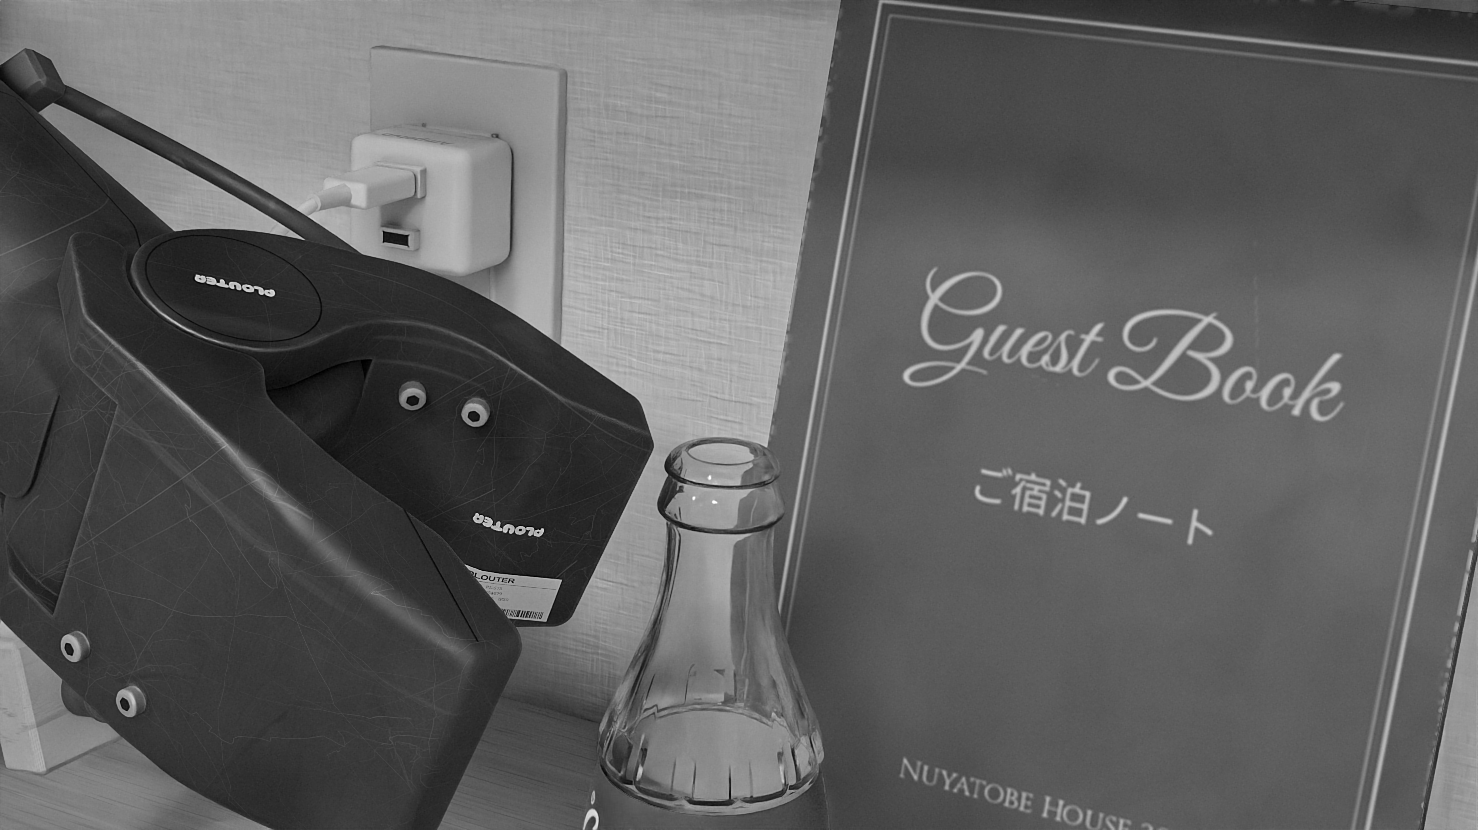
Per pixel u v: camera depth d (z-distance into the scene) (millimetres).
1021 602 530
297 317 418
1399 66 489
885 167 545
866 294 548
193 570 389
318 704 385
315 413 414
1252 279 504
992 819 534
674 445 633
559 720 657
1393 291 490
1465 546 484
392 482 460
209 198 689
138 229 436
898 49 543
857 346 549
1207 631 510
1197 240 510
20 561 428
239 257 427
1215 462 509
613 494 465
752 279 606
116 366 387
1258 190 503
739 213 602
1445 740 549
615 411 454
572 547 472
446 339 439
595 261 628
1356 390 494
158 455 387
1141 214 516
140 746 413
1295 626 501
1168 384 513
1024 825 531
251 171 678
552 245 626
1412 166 488
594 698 673
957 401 537
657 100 604
